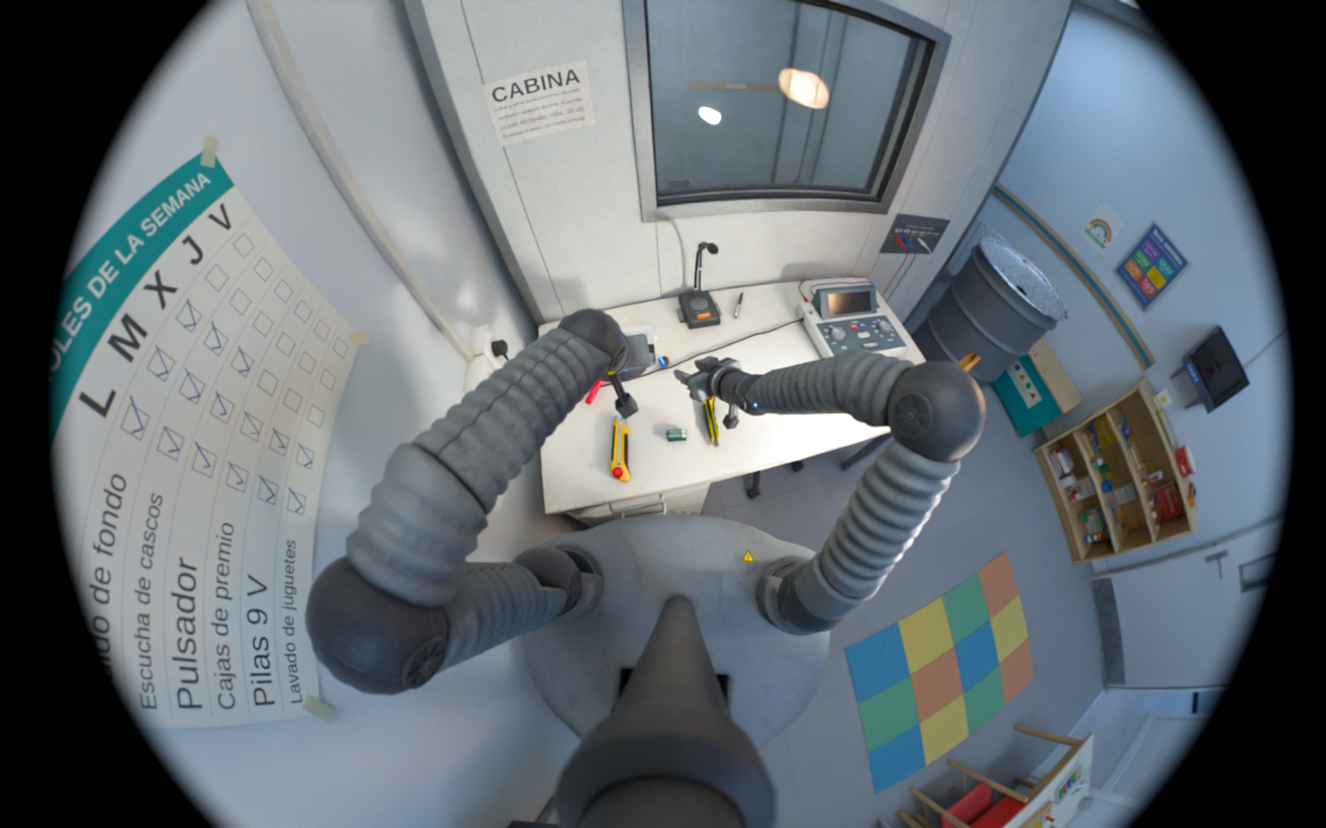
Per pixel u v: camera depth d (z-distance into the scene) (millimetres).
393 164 336
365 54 180
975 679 897
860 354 308
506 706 370
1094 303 945
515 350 906
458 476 166
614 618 485
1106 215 653
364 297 308
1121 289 723
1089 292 961
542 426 228
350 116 210
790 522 1393
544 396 231
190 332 76
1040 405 1302
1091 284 923
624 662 447
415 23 211
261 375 153
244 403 133
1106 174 528
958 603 1115
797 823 675
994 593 1099
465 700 295
